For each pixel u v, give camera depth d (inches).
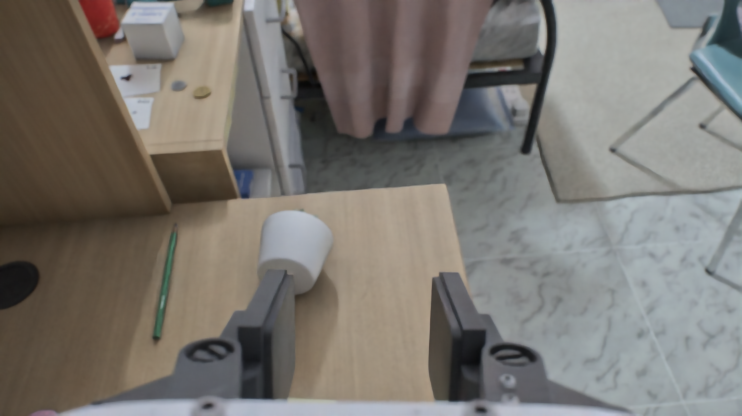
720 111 69.89
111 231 27.80
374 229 27.51
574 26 90.52
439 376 5.36
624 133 68.88
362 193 29.08
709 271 59.09
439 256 26.37
